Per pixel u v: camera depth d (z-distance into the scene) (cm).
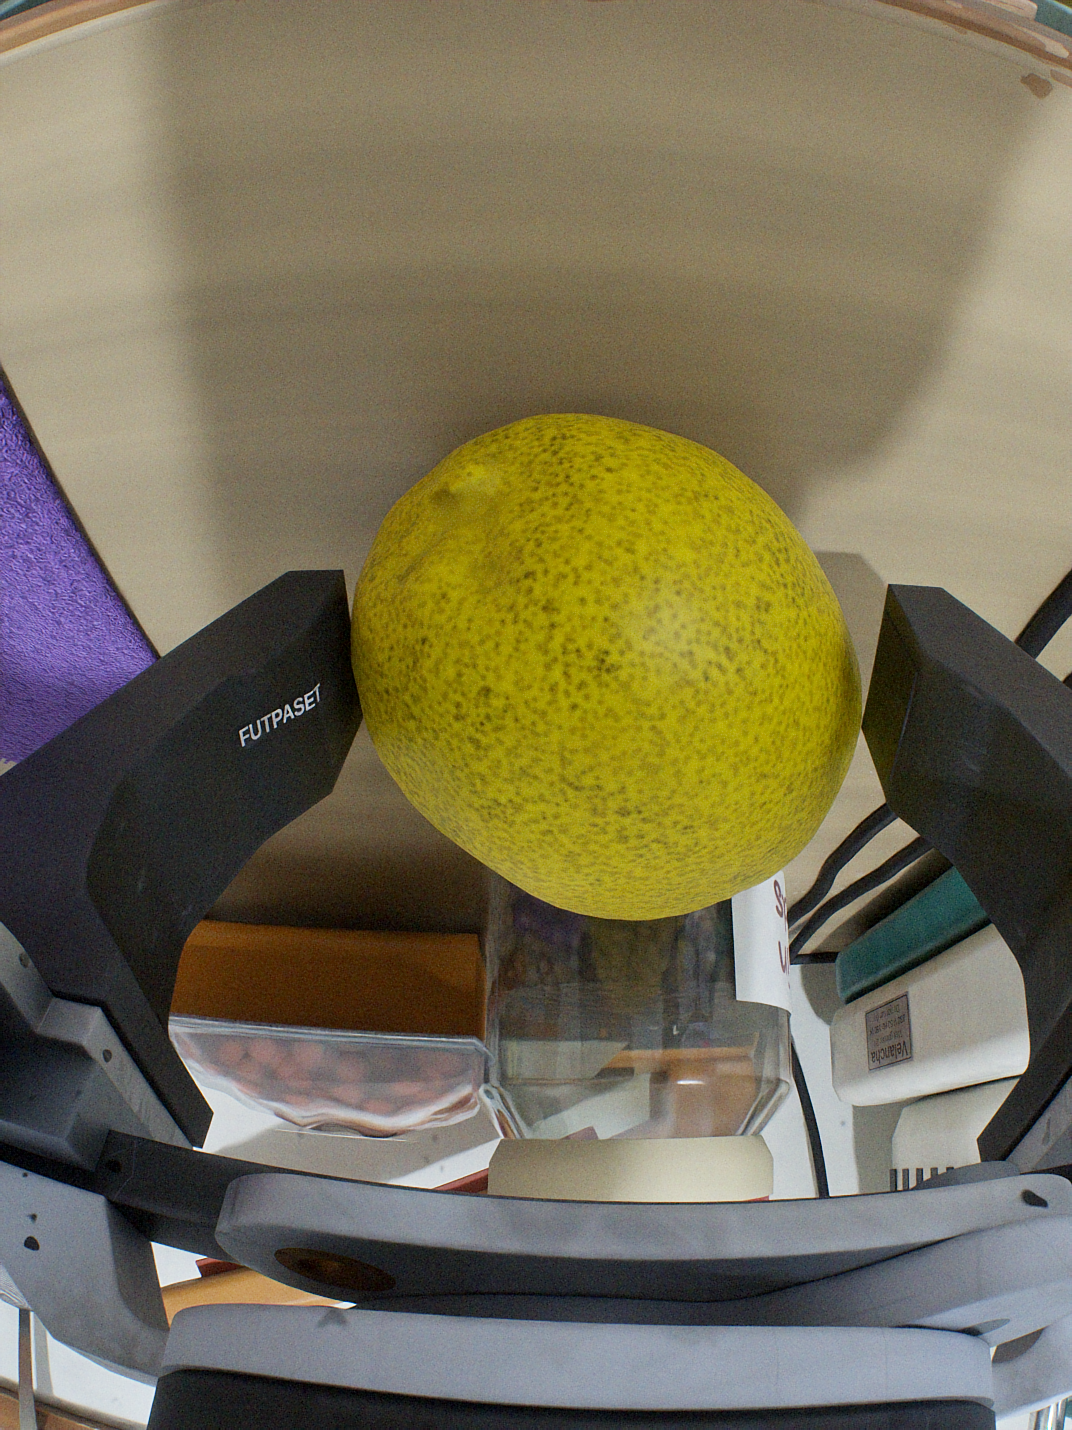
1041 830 8.7
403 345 12.0
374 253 10.4
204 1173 5.7
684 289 11.0
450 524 10.7
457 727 10.3
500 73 7.9
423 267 10.7
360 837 30.7
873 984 37.3
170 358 11.8
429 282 10.9
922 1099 37.4
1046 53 6.4
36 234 9.0
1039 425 12.6
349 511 15.5
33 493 13.7
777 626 10.2
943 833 10.7
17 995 5.6
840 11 6.6
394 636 10.7
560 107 8.3
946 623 10.8
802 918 40.9
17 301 10.1
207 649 10.5
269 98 7.9
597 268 10.7
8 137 7.3
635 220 10.0
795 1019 50.1
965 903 28.4
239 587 17.4
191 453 13.8
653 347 12.1
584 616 9.5
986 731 9.6
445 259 10.6
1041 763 8.6
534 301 11.3
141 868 8.8
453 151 8.9
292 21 6.8
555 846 11.0
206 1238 5.6
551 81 8.0
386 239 10.2
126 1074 6.4
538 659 9.7
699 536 9.8
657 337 11.9
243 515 15.4
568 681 9.7
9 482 13.2
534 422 11.2
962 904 28.6
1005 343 11.1
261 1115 46.4
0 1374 35.5
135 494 14.6
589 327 11.7
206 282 10.5
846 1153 46.3
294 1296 32.2
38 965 6.3
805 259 10.3
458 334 11.8
